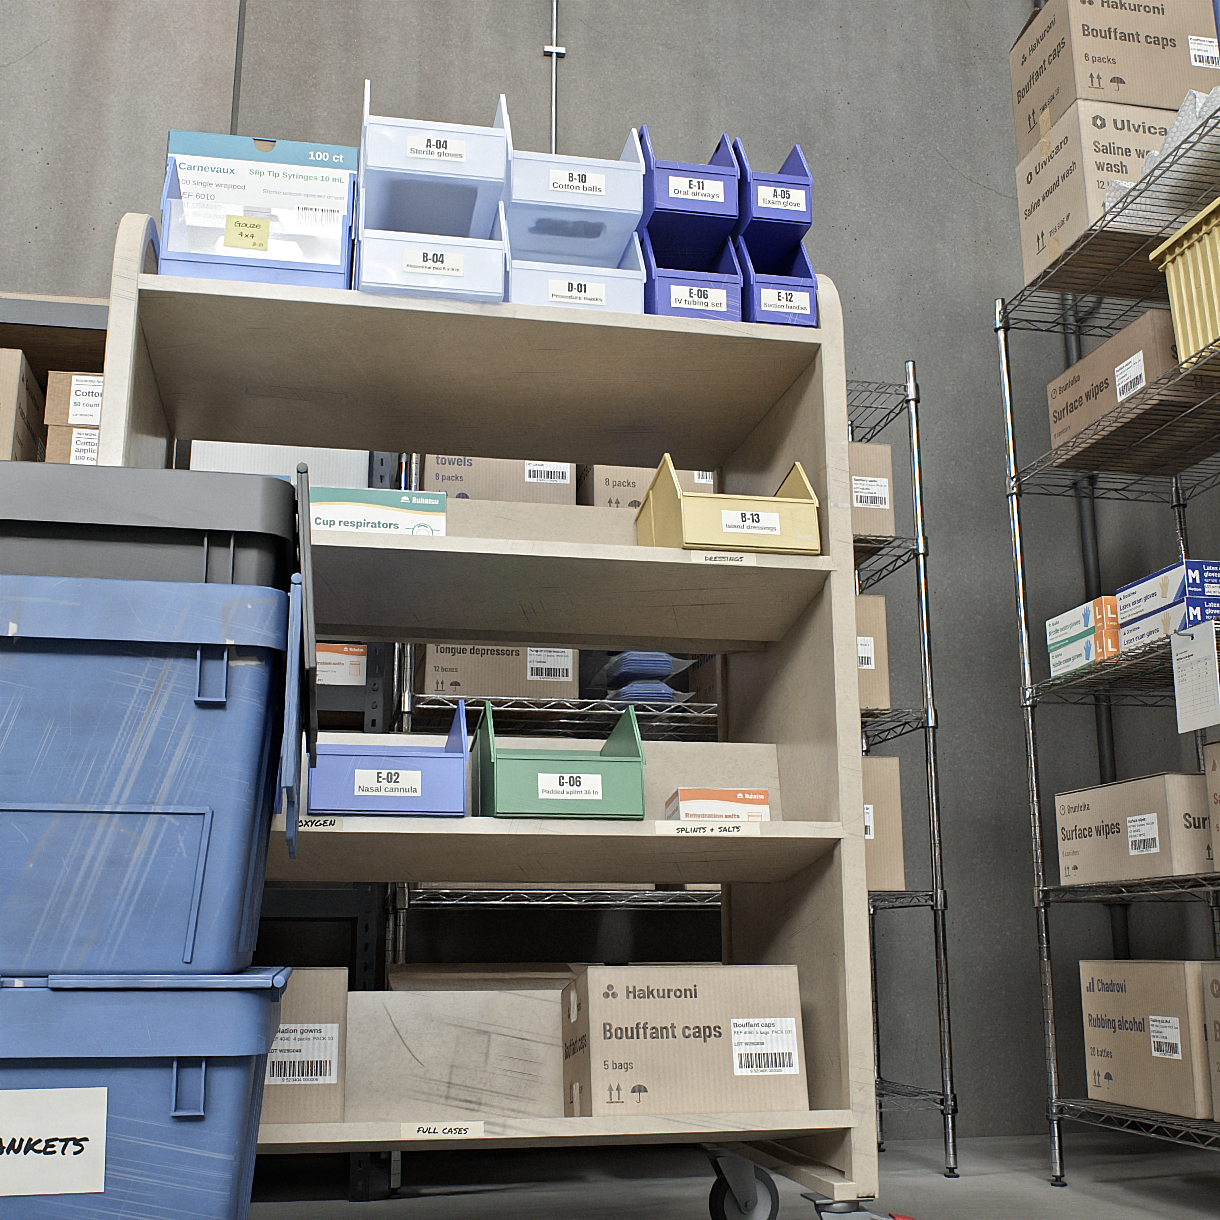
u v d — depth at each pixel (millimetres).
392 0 4114
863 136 4327
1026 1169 3164
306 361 2223
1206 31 3154
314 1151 1981
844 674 2050
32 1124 1125
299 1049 1858
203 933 1198
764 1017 1992
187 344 2157
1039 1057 3796
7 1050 1111
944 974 3160
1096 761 4020
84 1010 1129
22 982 1134
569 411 2436
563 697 3215
